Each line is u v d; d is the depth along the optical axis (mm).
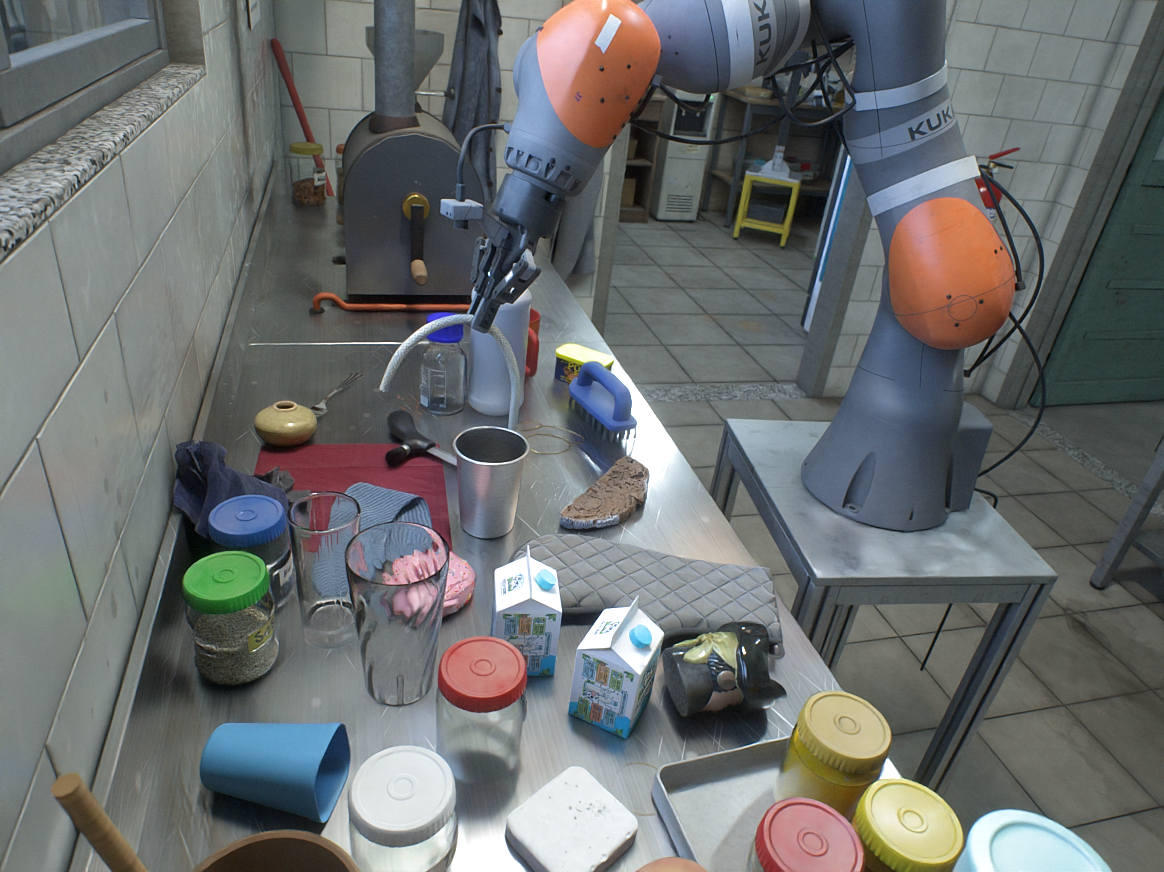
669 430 3086
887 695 2001
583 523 975
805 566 1128
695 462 2897
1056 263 3288
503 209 869
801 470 1324
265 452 1053
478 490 907
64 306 519
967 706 1290
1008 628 1201
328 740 607
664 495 1072
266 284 1574
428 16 2358
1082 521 2835
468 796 650
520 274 865
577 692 717
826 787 609
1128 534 2372
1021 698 2040
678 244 5368
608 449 1161
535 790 662
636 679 679
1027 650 2203
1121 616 2381
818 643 1159
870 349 1218
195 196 988
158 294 778
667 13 888
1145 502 2314
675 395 3357
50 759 467
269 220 1777
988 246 1010
